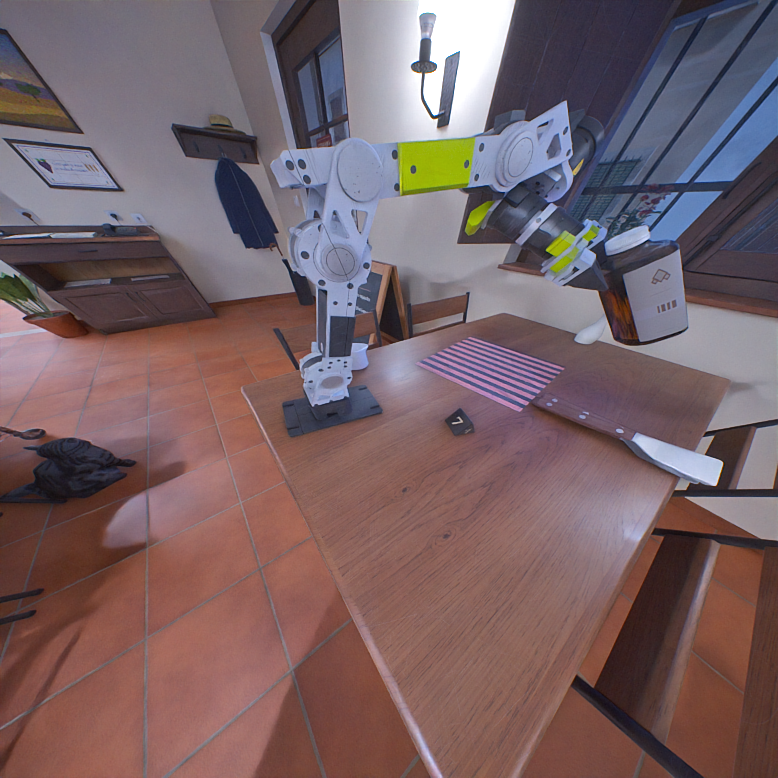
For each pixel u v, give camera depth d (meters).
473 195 0.695
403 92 0.935
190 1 1.490
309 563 0.804
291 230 0.235
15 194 1.649
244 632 0.669
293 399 0.536
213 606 0.712
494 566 0.289
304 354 1.972
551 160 0.244
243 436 1.247
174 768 0.505
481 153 0.218
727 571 0.810
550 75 0.534
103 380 1.620
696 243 0.649
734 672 0.629
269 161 2.065
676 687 0.240
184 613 0.698
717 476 0.373
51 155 1.612
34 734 0.534
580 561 0.295
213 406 1.431
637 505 0.354
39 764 0.505
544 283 0.919
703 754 0.531
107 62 1.491
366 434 0.456
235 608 0.709
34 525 0.881
